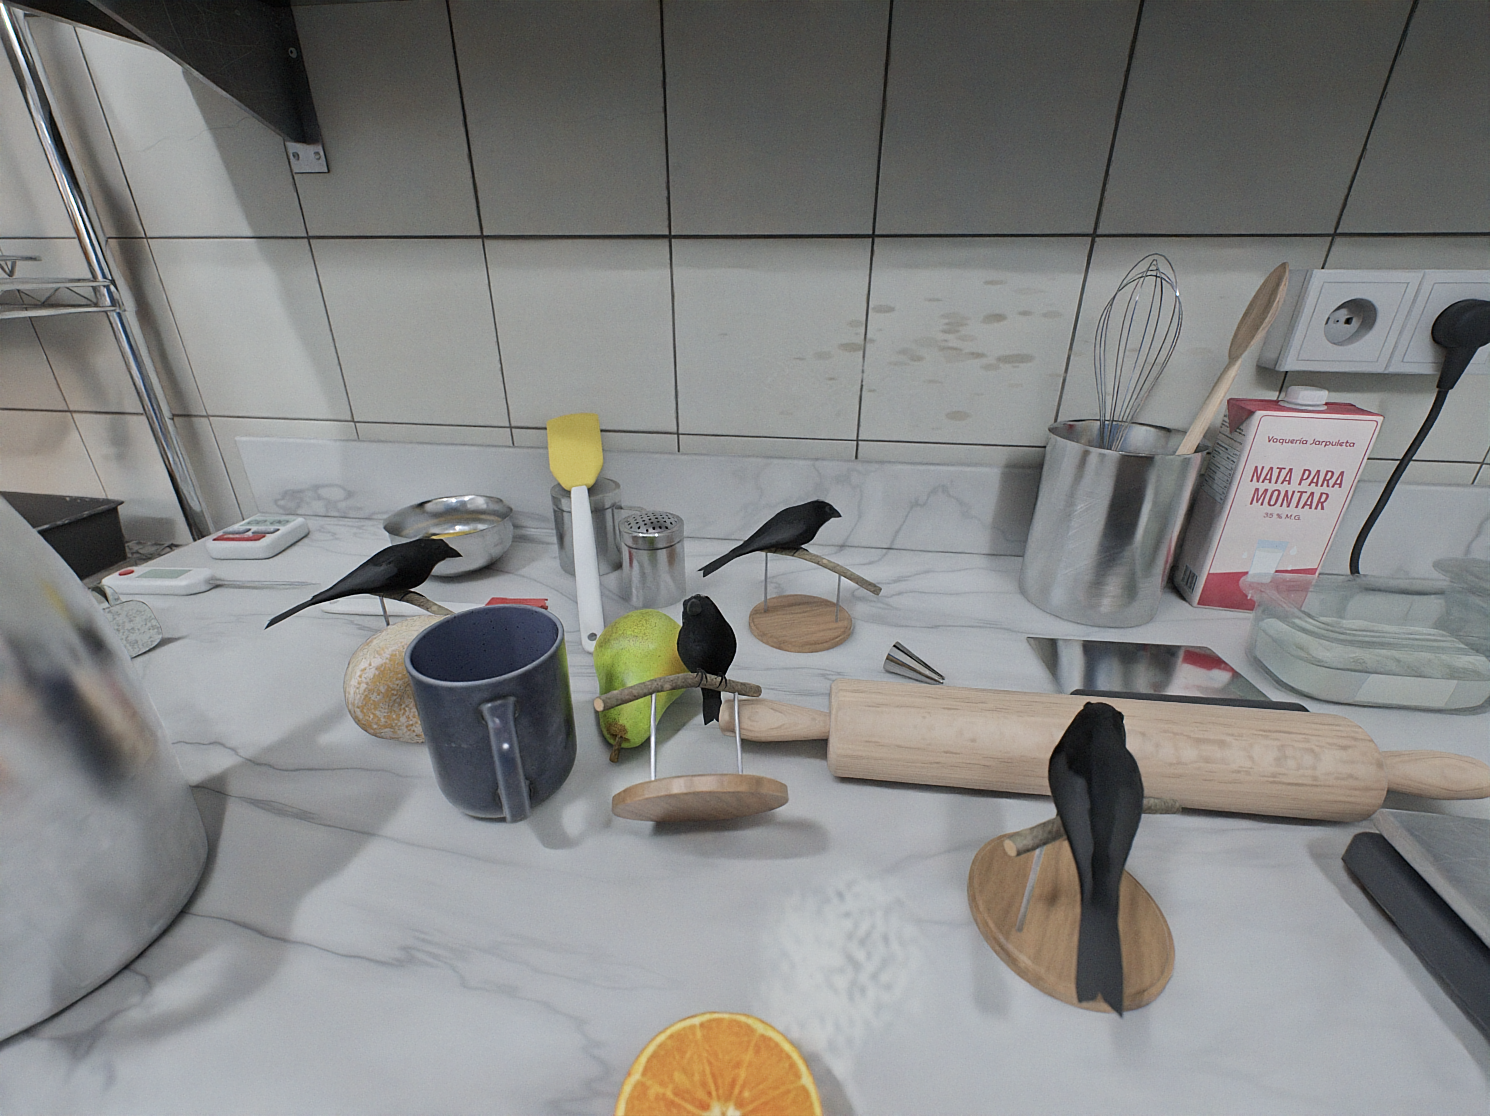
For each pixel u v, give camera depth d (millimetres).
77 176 650
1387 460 631
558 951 302
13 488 885
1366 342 560
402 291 697
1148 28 523
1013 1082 254
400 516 673
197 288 729
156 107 655
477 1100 248
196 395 785
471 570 644
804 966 295
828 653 532
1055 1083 254
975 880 327
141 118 661
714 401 699
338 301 712
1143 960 289
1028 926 304
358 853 352
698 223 629
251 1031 270
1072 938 299
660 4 563
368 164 649
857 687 392
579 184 630
